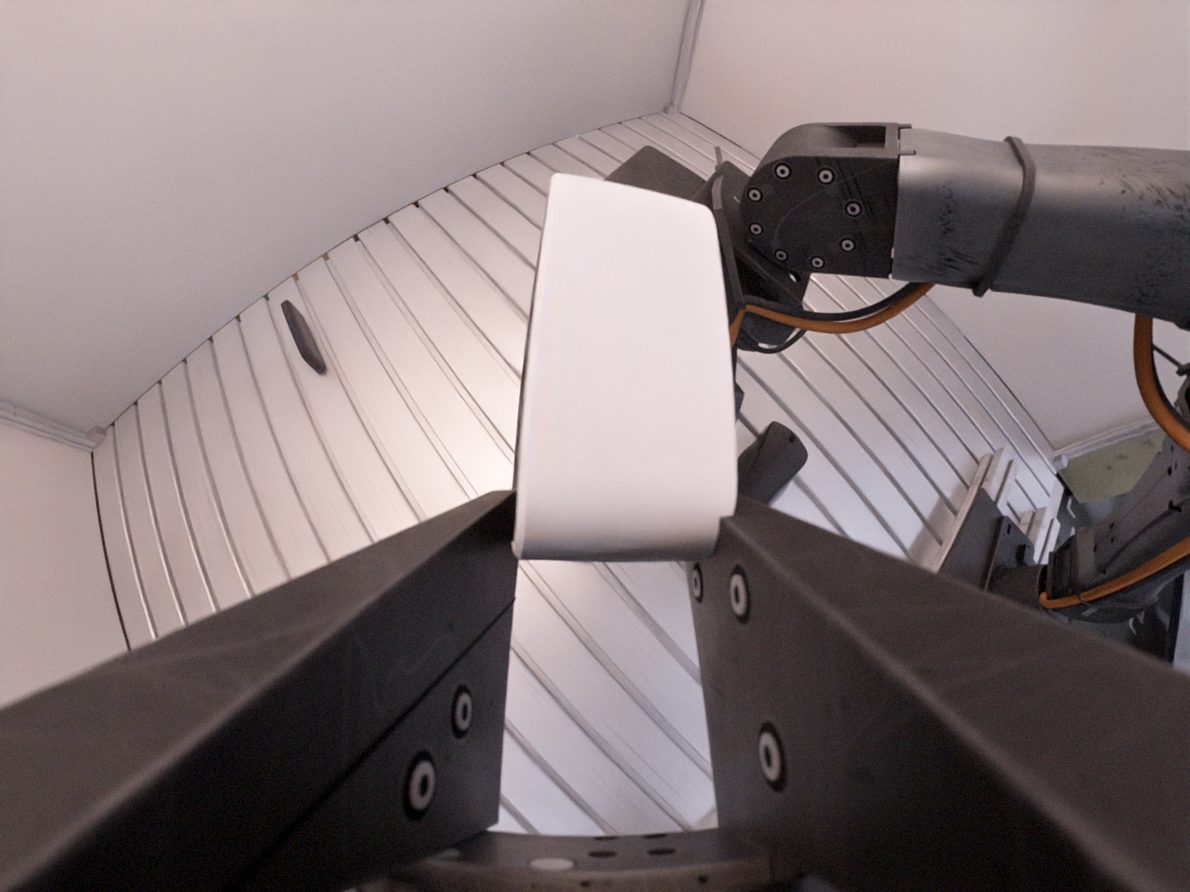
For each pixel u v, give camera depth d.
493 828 0.253
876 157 0.104
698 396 0.060
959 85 0.295
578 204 0.063
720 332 0.064
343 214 0.444
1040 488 0.409
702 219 0.069
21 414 0.241
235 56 0.214
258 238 0.375
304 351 0.357
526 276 0.462
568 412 0.055
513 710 0.297
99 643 0.233
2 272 0.172
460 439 0.383
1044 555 0.330
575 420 0.055
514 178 0.538
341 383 0.400
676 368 0.060
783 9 0.382
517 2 0.339
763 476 0.352
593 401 0.056
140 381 0.359
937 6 0.253
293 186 0.361
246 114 0.261
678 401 0.059
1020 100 0.254
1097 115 0.204
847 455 0.403
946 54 0.282
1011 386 0.466
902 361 0.462
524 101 0.480
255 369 0.397
